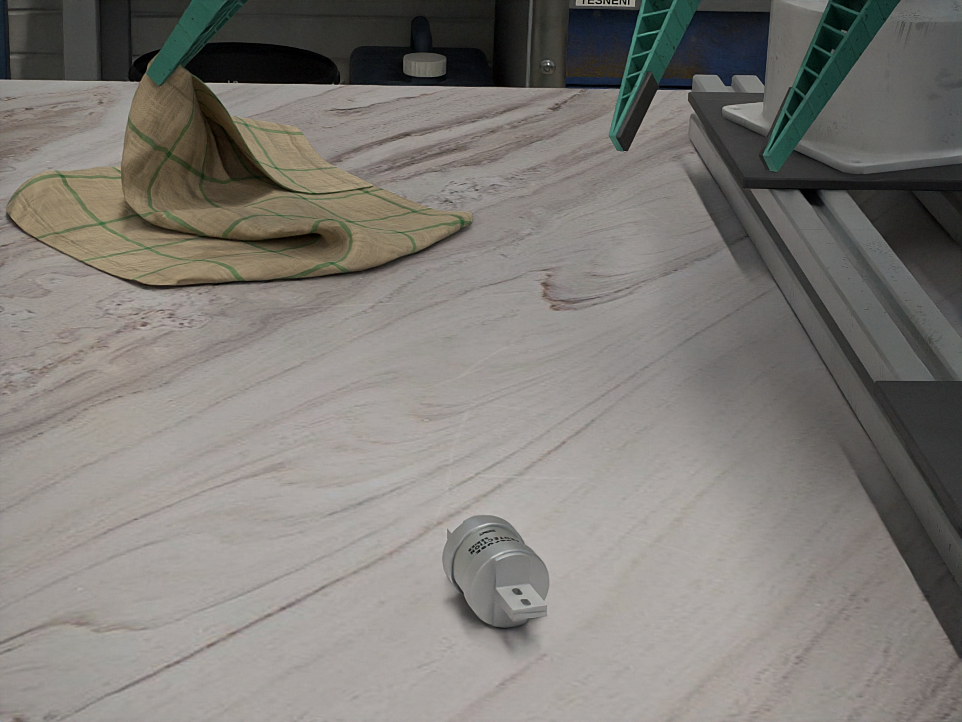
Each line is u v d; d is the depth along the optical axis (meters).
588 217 1.219
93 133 1.345
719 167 1.277
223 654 0.744
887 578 0.815
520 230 1.193
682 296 1.101
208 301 1.071
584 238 1.184
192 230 1.156
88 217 1.173
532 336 1.041
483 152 1.335
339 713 0.711
